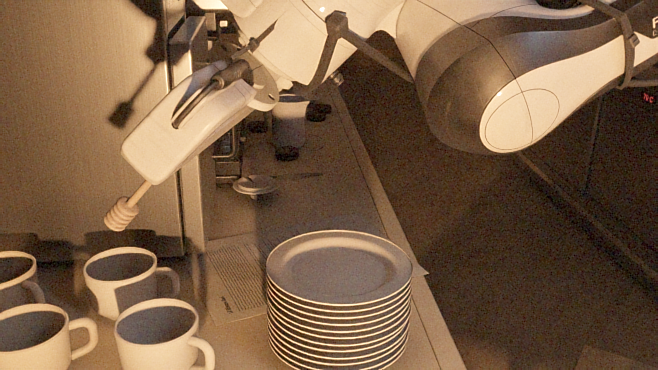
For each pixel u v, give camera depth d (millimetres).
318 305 608
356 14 403
